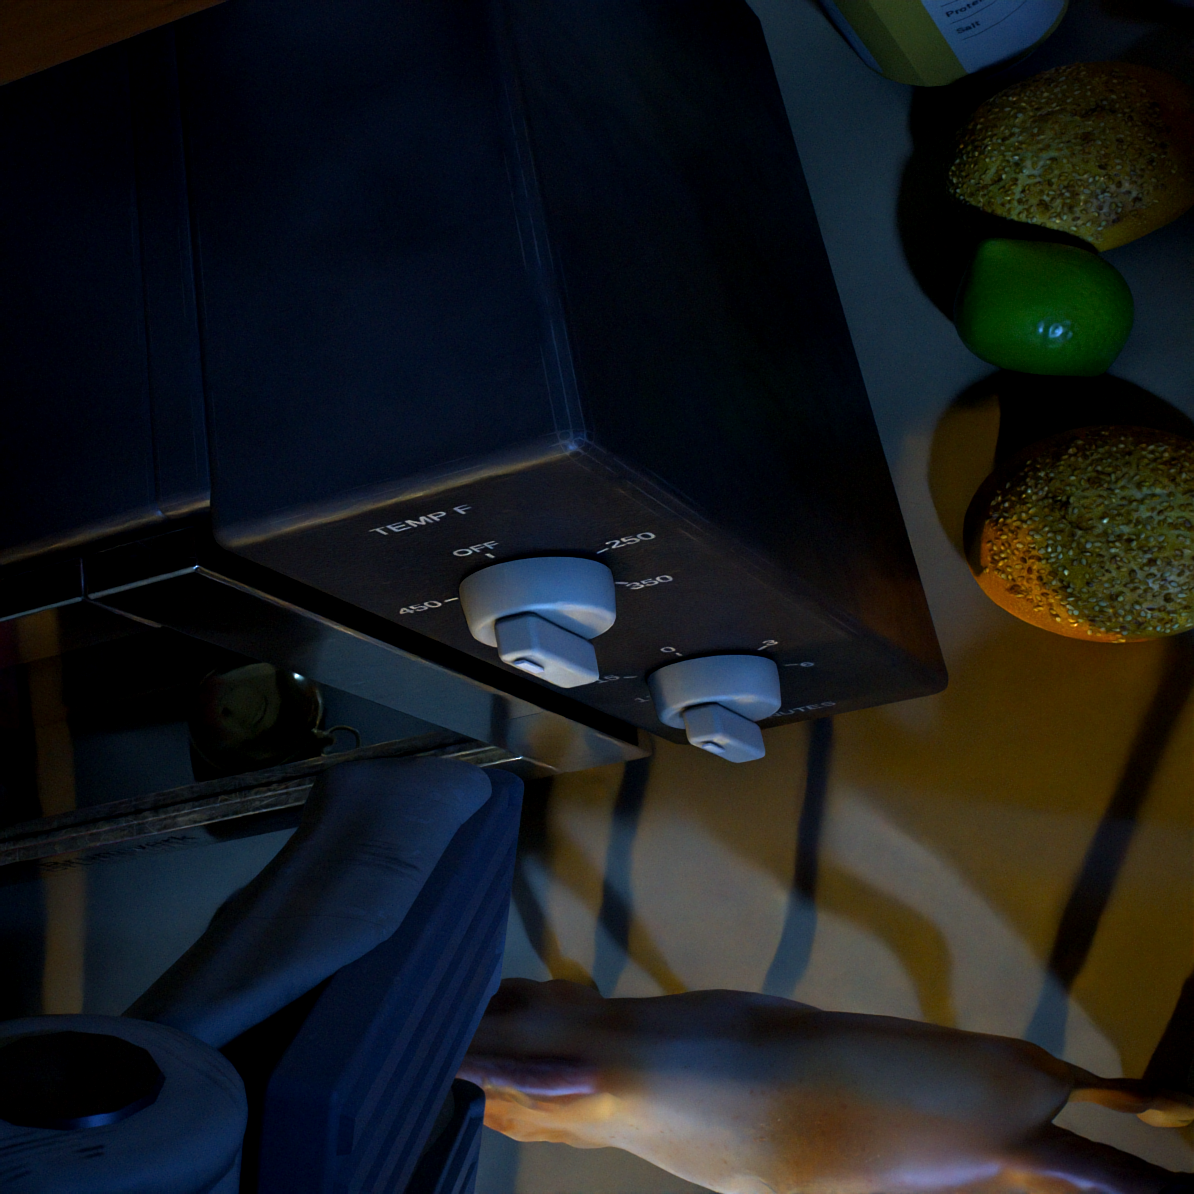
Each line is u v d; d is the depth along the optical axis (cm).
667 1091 40.8
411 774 12.9
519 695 47.6
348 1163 9.5
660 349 39.5
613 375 36.3
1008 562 51.7
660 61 48.8
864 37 59.5
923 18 57.3
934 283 59.6
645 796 57.1
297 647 42.1
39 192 43.1
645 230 41.8
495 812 12.7
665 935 55.1
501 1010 43.5
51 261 42.0
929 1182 38.0
